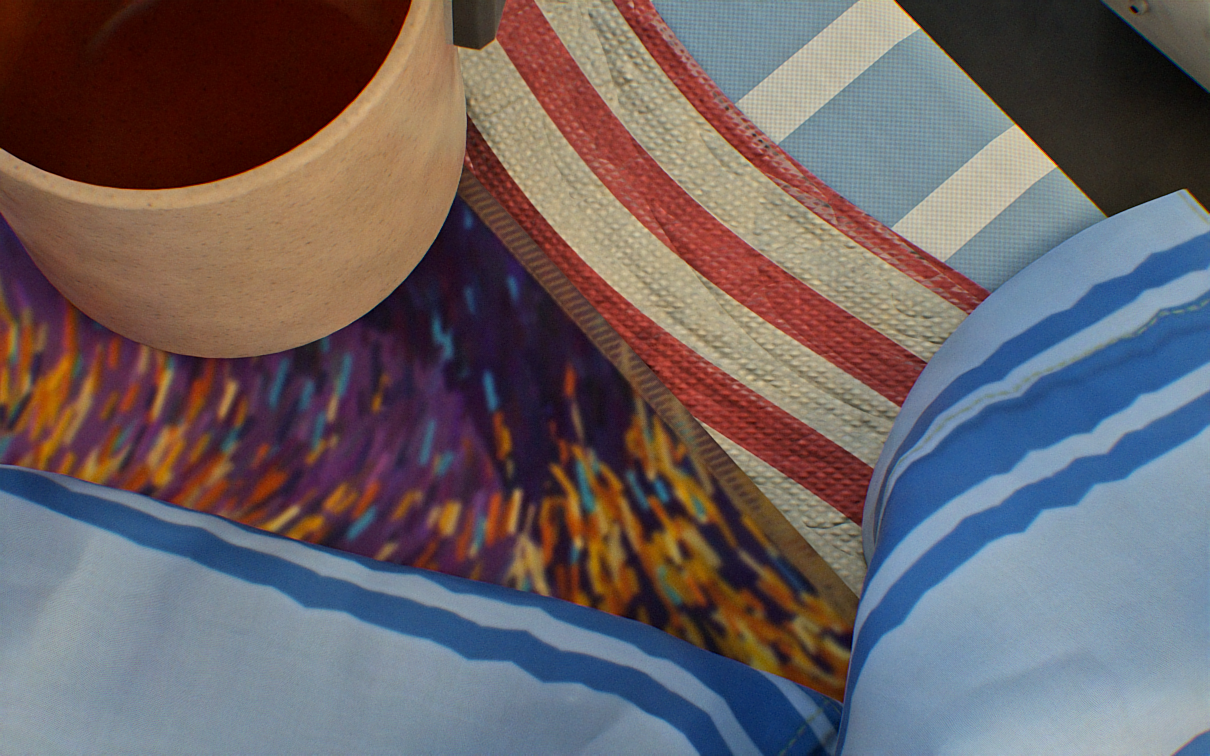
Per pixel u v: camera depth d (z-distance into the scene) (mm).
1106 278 418
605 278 422
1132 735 357
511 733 389
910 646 362
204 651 394
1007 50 1186
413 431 413
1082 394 404
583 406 414
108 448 412
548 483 410
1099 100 1178
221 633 394
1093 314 413
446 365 417
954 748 344
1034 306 414
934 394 403
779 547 407
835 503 410
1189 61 743
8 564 390
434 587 397
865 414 415
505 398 415
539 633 393
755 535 408
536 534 408
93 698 391
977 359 407
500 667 393
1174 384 411
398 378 416
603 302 421
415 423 414
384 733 394
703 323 420
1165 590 380
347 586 395
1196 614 377
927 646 361
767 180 427
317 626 394
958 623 363
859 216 425
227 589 395
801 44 436
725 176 427
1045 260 421
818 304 420
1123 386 408
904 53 435
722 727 379
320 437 413
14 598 389
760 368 417
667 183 427
